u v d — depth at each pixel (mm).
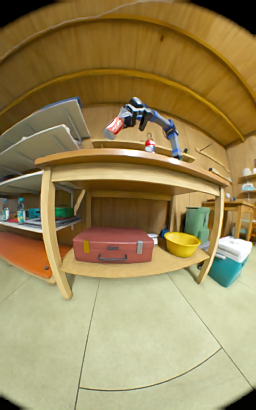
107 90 516
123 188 704
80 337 114
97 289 414
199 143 896
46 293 275
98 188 714
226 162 976
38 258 479
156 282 475
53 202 285
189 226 748
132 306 305
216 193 314
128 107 215
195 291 314
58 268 279
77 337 110
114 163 270
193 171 258
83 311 246
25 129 354
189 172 275
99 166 267
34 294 228
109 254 375
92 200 857
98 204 865
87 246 358
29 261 403
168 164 251
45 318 136
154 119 305
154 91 487
